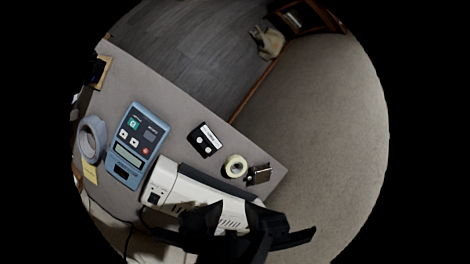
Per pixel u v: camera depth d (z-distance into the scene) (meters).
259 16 0.914
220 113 1.096
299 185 0.373
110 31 0.443
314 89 0.522
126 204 0.273
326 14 0.350
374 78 0.196
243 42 0.971
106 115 0.206
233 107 1.116
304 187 0.354
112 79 0.189
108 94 0.195
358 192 0.187
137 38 0.666
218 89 1.035
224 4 0.781
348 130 0.304
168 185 0.230
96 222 0.149
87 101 0.166
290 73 0.761
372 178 0.158
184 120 0.275
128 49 0.671
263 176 0.349
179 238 0.101
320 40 0.629
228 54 0.971
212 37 0.884
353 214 0.162
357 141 0.258
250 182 0.379
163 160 0.257
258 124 0.758
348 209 0.188
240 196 0.344
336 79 0.419
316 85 0.520
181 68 0.895
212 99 1.043
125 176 0.213
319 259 0.146
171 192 0.235
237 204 0.308
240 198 0.333
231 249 0.070
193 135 0.270
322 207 0.265
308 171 0.373
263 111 0.788
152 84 0.231
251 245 0.078
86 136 0.185
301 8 0.762
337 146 0.322
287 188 0.403
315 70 0.568
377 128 0.187
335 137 0.341
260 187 0.399
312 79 0.561
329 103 0.417
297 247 0.237
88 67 0.082
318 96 0.484
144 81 0.223
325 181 0.304
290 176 0.421
